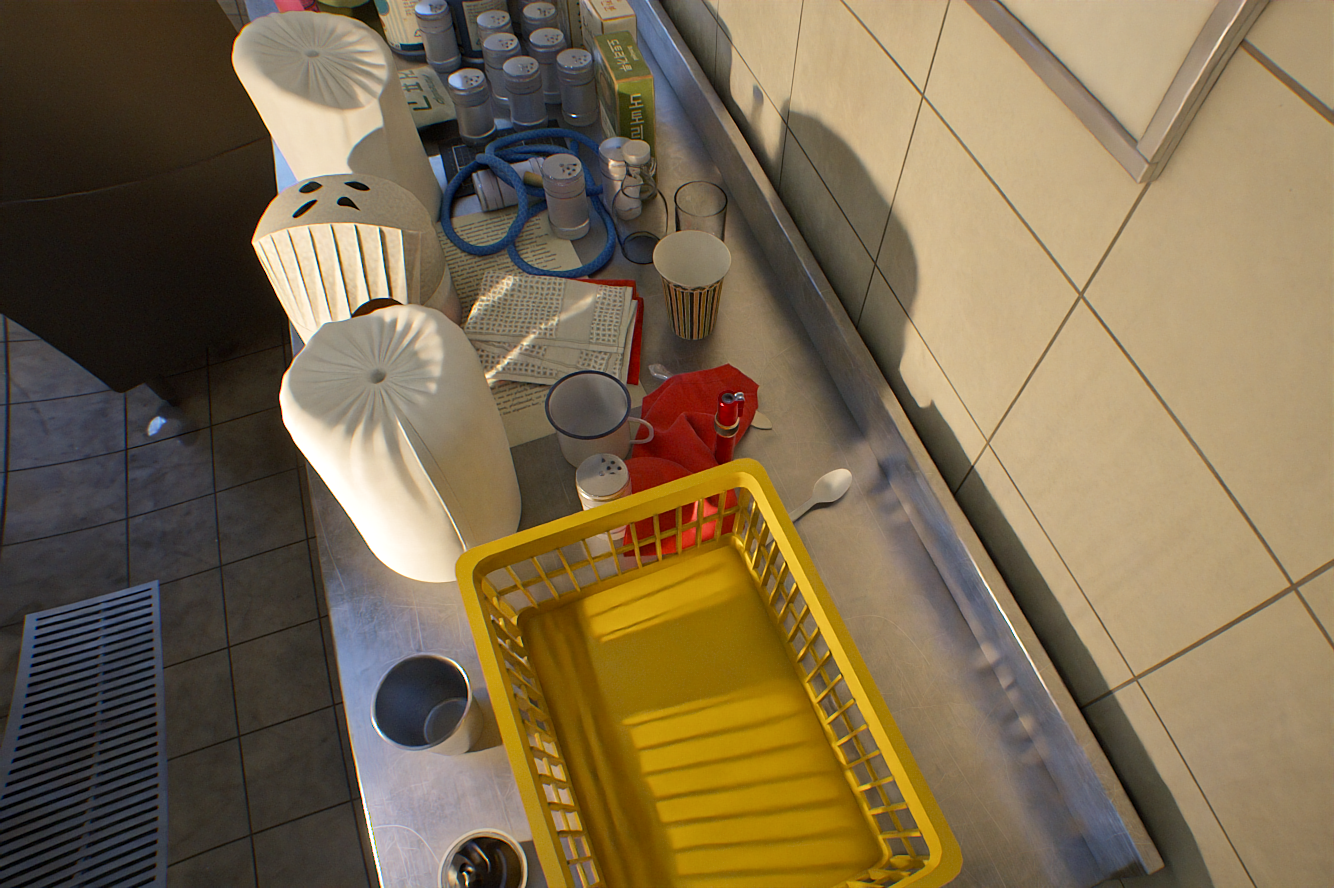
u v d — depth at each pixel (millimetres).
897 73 683
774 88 935
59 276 1418
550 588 726
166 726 1447
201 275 1580
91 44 1267
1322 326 388
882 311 851
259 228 767
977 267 664
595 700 723
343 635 734
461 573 640
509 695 607
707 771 702
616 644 751
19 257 1376
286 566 1633
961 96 610
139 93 1321
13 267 1381
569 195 949
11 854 1376
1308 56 355
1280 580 464
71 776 1396
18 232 1355
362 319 668
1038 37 498
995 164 600
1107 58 451
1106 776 659
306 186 780
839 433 904
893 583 816
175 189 1436
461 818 667
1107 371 556
